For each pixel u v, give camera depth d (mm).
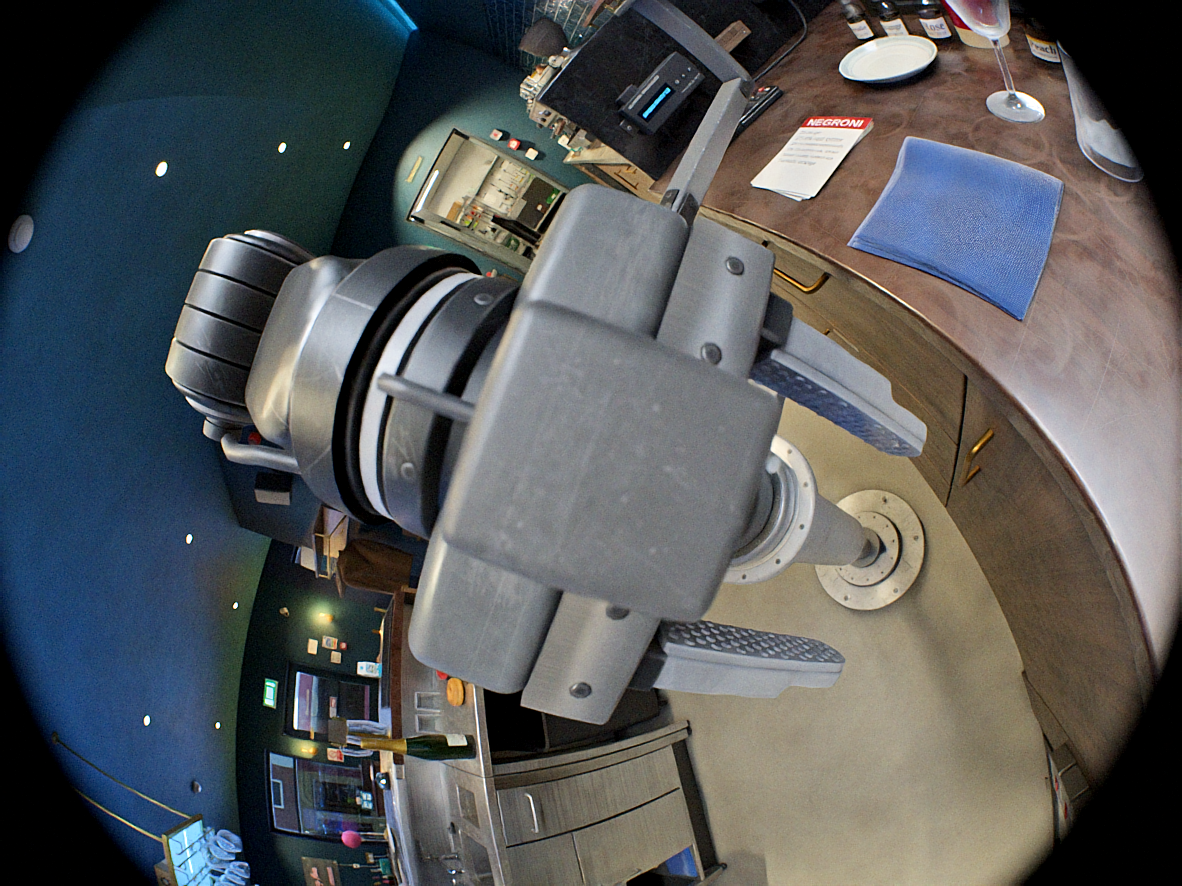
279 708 2201
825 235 228
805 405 93
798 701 810
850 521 493
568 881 434
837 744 625
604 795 714
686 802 832
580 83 386
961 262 119
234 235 53
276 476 1889
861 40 154
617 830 625
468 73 1779
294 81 658
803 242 249
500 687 57
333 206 2146
